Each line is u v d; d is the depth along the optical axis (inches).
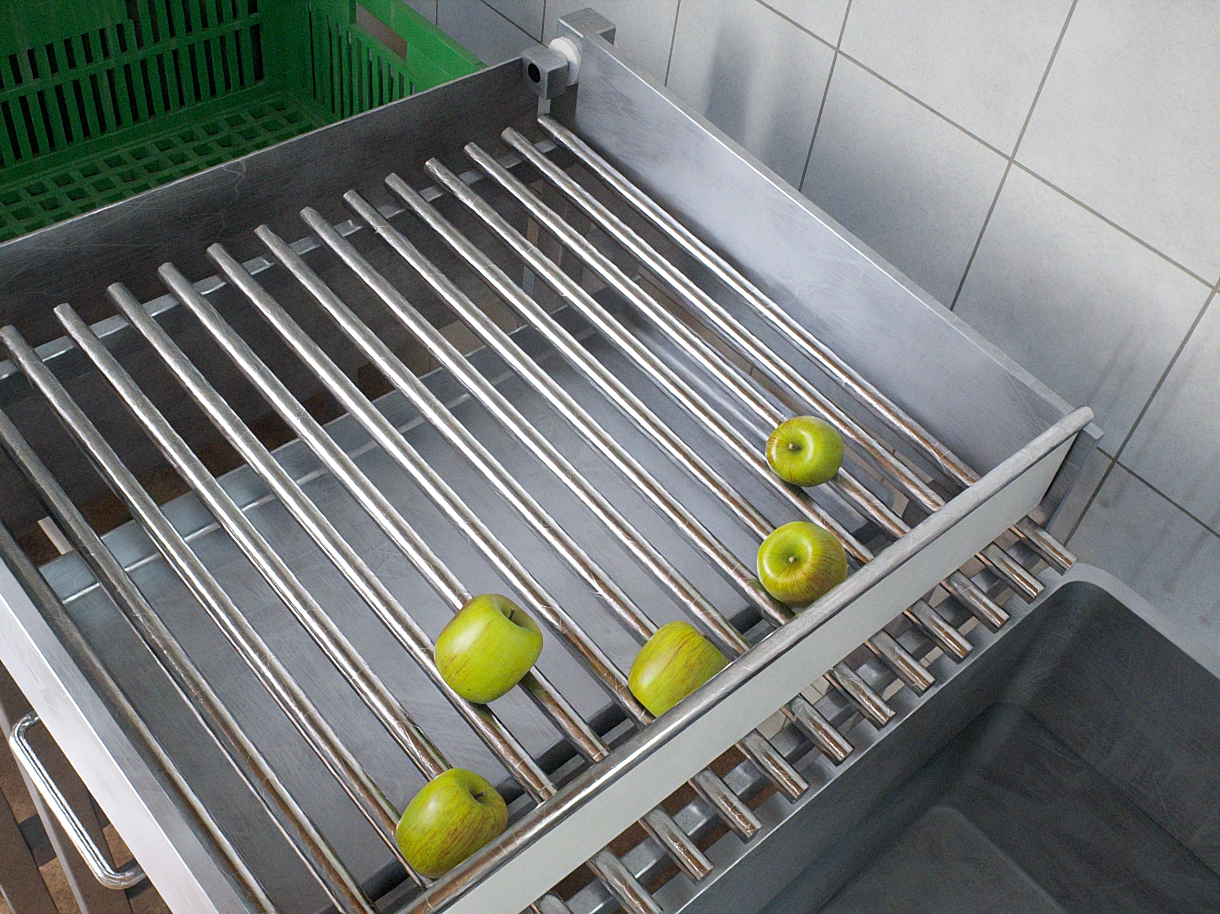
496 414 38.79
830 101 48.96
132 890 53.76
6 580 28.85
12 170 54.57
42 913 58.66
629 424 46.29
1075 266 44.09
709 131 43.19
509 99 48.67
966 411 40.01
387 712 31.99
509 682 31.86
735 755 72.83
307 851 29.55
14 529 45.17
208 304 39.66
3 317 39.50
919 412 41.54
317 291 40.70
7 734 43.01
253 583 40.01
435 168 45.31
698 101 54.30
